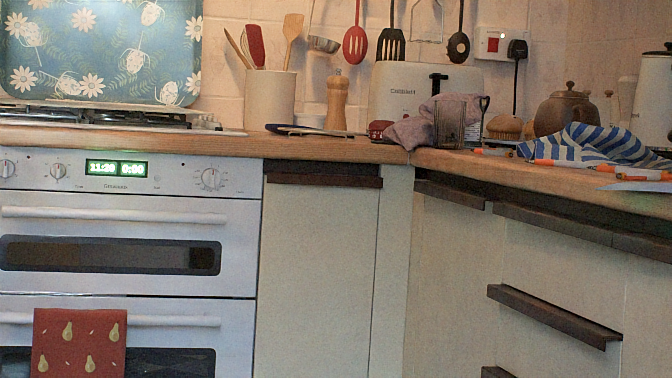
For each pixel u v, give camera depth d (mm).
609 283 1711
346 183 2538
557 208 1935
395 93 2910
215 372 2530
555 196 1854
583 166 1998
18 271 2418
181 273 2497
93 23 2960
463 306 2278
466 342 2254
